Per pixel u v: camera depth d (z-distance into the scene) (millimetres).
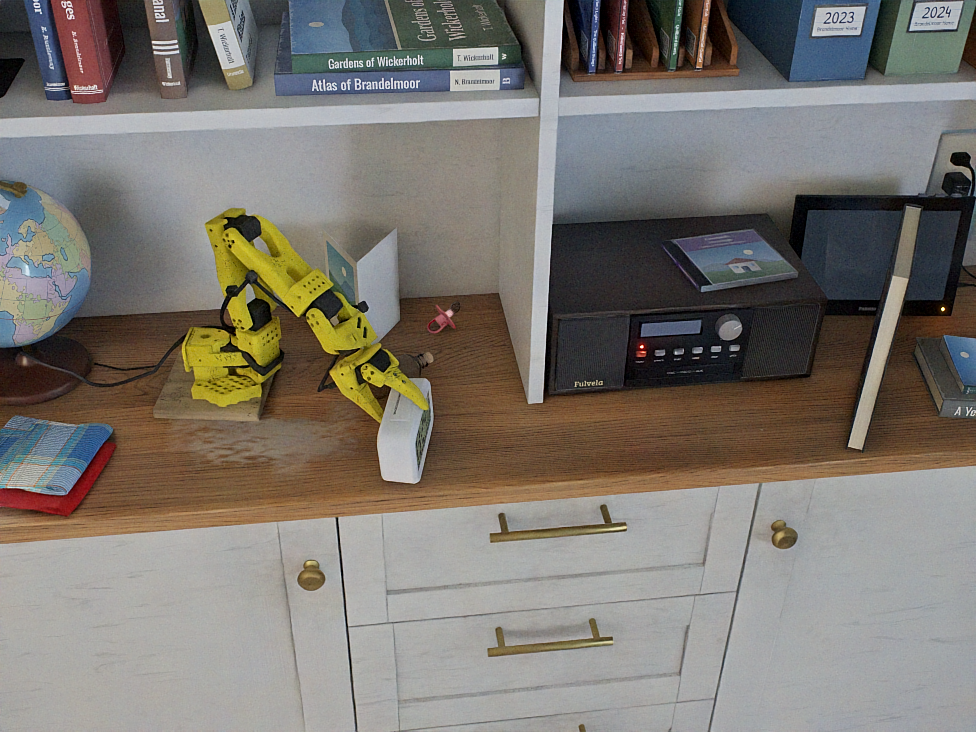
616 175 1584
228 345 1416
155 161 1481
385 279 1531
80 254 1371
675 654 1576
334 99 1197
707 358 1443
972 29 1298
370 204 1560
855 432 1367
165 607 1388
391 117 1198
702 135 1565
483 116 1212
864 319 1627
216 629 1423
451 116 1207
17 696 1447
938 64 1276
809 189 1640
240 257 1291
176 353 1533
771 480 1367
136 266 1568
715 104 1240
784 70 1265
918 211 1365
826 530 1466
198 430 1396
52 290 1334
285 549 1346
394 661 1493
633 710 1626
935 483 1429
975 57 1296
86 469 1318
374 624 1448
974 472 1427
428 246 1611
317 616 1422
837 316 1633
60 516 1266
